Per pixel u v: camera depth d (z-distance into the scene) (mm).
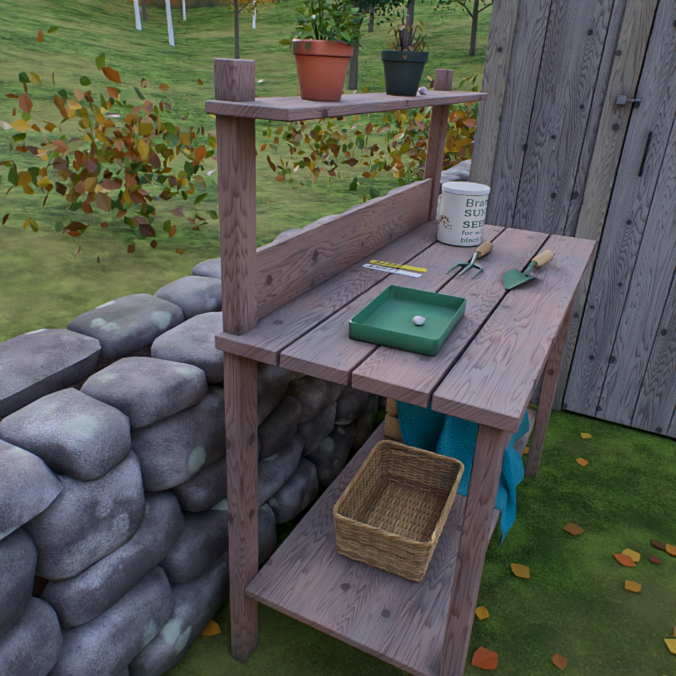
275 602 1334
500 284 1455
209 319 1528
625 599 1705
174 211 4361
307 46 1031
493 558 1818
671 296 2270
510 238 1864
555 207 2360
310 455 2039
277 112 900
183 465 1293
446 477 1654
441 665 1169
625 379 2449
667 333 2320
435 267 1555
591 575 1779
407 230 1857
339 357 1050
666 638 1597
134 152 4851
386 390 984
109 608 1229
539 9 2160
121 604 1243
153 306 1581
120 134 4268
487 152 2385
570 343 2498
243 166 1006
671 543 1920
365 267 1527
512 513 1702
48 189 4166
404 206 1785
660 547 1889
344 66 1072
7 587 947
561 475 2211
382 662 1486
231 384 1163
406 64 1384
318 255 1349
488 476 977
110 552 1177
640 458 2337
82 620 1149
